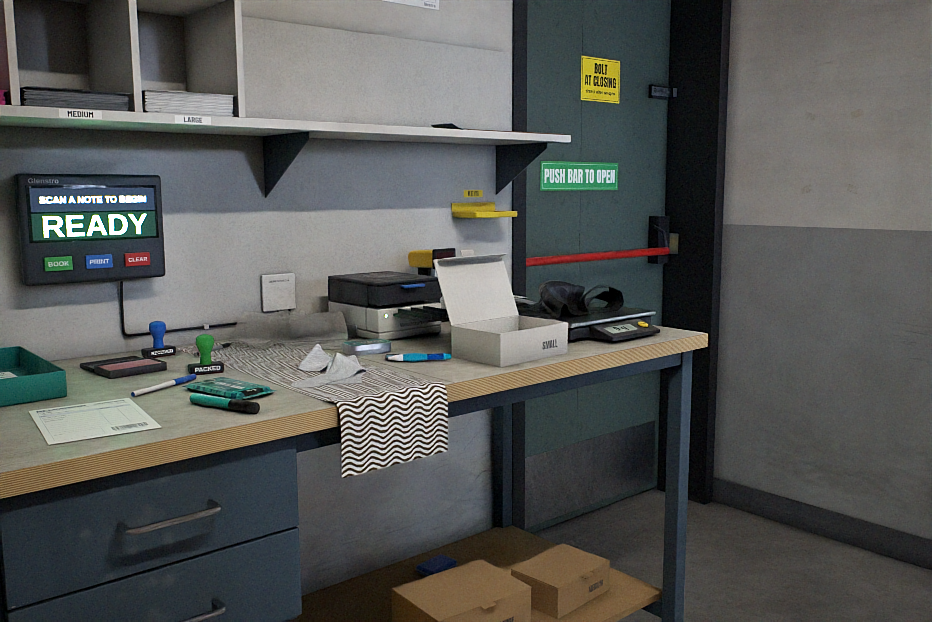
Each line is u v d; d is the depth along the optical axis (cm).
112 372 154.0
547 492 308.1
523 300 230.6
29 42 161.8
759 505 322.7
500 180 241.6
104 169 173.1
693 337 196.3
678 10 322.6
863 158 281.7
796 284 303.8
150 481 117.7
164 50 178.5
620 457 334.0
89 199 165.2
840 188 288.5
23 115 140.8
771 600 257.4
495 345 163.2
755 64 307.8
